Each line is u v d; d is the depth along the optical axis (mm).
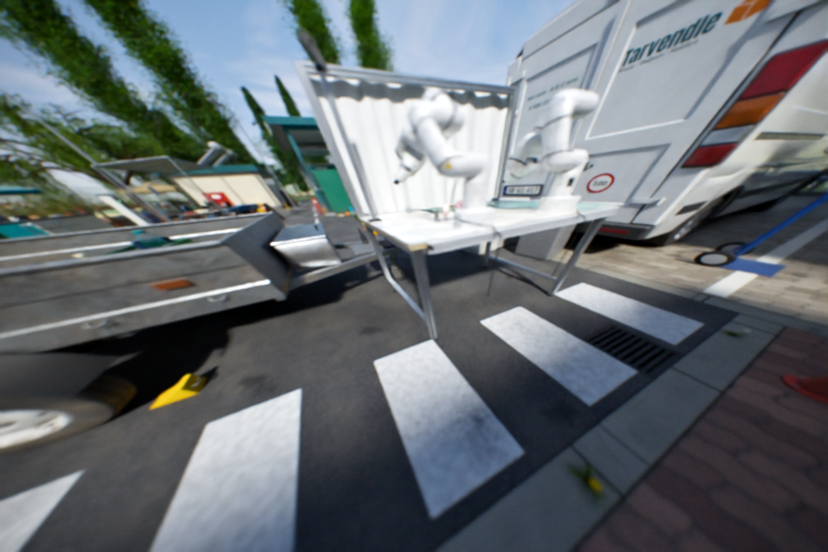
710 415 670
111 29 8620
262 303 1587
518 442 640
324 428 719
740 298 1217
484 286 1579
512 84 1814
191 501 569
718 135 1075
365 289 1678
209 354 1106
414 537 483
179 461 659
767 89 918
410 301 1169
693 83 1077
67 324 633
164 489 598
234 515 538
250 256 781
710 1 943
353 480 585
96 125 10062
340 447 663
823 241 1900
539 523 489
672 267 1643
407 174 759
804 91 984
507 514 506
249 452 668
